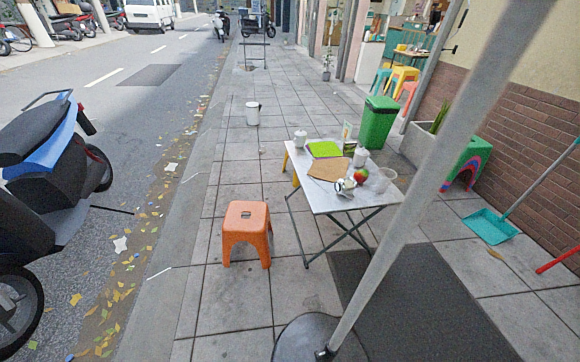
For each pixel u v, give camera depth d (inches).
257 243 49.87
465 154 71.41
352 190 43.62
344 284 52.60
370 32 177.77
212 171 86.06
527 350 43.45
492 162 75.04
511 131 68.88
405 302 49.80
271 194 76.73
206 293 50.01
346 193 43.80
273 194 76.77
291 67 233.55
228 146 101.30
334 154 56.99
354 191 46.20
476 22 77.54
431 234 65.21
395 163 94.63
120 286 55.02
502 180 72.19
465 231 66.45
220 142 104.03
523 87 65.18
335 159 55.34
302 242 61.56
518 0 7.14
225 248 51.10
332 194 45.25
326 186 47.20
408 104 130.09
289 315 46.99
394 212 71.75
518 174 67.67
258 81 187.56
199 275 53.24
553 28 58.04
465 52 82.12
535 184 57.12
